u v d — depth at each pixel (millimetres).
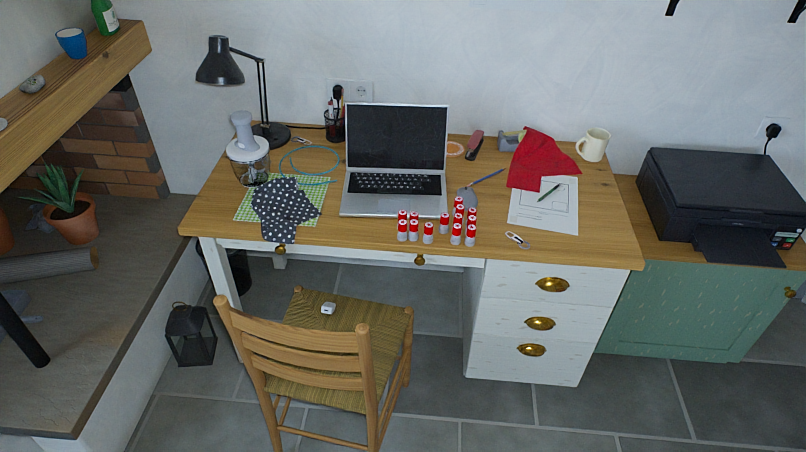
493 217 1594
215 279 1722
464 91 1832
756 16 1589
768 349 2168
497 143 1888
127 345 1709
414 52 1752
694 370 2083
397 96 1866
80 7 1626
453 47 1730
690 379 2052
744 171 1753
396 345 1594
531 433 1869
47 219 1886
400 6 1655
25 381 1569
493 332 1761
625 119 1854
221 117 1984
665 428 1898
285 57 1801
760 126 1823
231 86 1893
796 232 1645
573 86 1787
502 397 1971
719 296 1811
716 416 1937
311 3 1671
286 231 1510
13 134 1245
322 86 1863
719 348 2001
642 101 1803
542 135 1855
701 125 1845
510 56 1734
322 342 1160
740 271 1714
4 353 1639
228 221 1547
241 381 1991
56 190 1861
